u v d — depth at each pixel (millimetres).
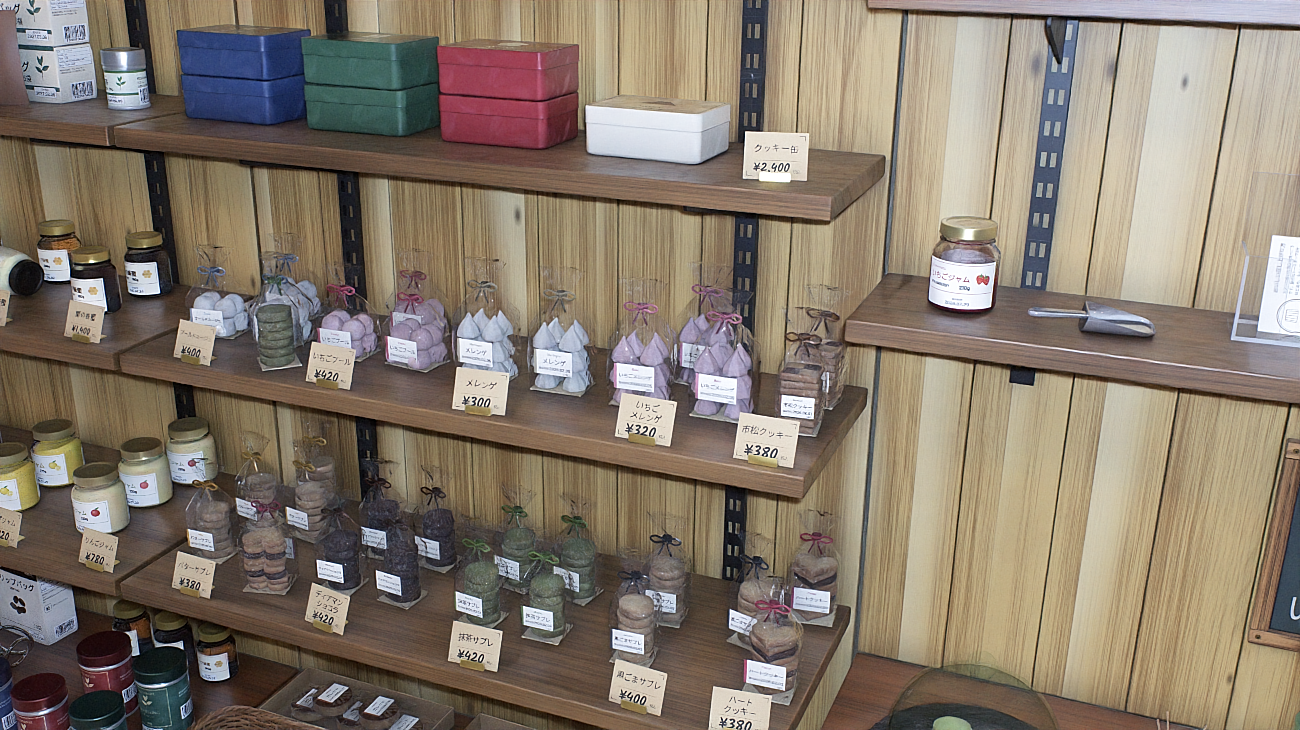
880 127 1379
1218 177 1265
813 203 1185
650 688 1357
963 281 1256
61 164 1860
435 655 1457
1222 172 1262
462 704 1894
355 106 1445
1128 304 1309
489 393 1377
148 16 1713
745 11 1384
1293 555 1348
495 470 1731
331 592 1505
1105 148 1320
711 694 1391
